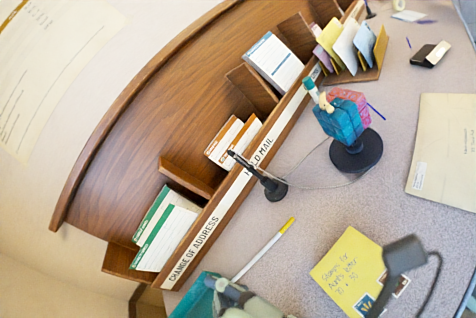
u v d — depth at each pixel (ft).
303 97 1.442
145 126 1.158
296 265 0.751
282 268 0.790
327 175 0.948
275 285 0.749
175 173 1.065
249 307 0.334
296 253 0.795
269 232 0.997
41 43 0.550
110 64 0.921
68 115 0.831
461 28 0.525
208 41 1.243
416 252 0.183
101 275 1.128
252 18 1.386
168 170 0.997
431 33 0.761
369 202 0.682
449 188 0.413
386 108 0.862
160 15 0.999
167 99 1.201
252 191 1.341
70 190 0.822
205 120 1.412
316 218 0.841
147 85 1.091
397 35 1.070
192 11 1.119
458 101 0.484
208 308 0.884
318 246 0.739
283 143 1.423
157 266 1.048
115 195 1.118
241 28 1.360
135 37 0.959
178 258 1.118
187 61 1.203
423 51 0.746
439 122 0.549
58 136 0.813
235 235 1.175
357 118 0.639
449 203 0.392
